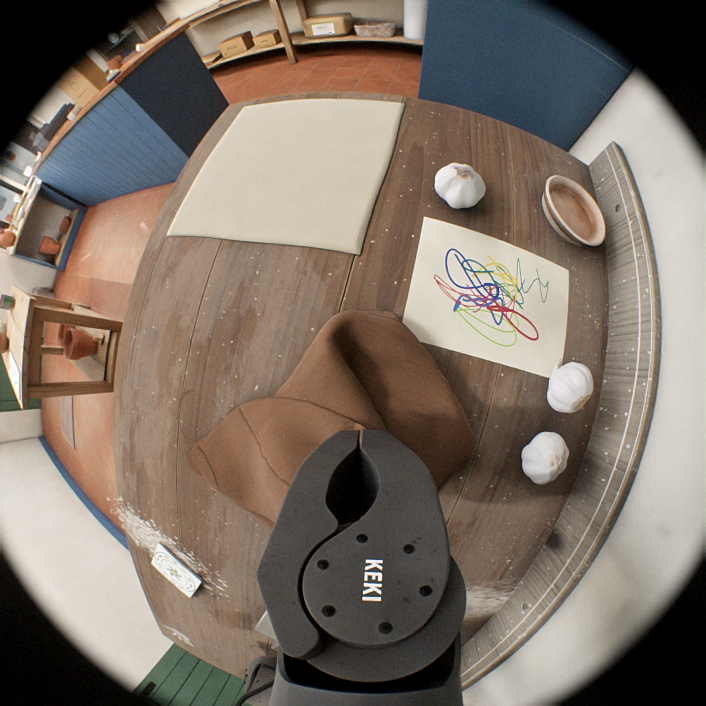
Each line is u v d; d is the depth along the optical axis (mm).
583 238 188
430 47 166
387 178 219
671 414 94
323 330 177
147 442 235
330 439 135
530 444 182
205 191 239
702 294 62
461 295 208
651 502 84
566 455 155
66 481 1145
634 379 141
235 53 1006
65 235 1248
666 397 104
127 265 1191
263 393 221
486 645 148
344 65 1120
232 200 234
